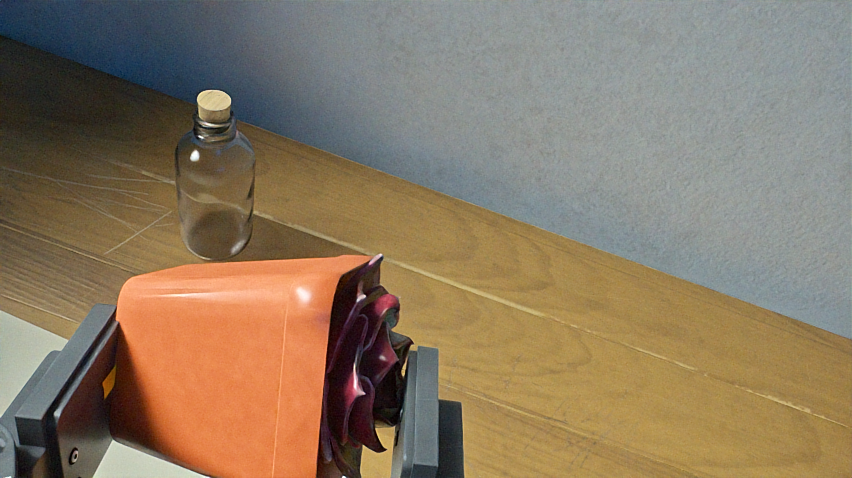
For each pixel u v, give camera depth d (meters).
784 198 0.432
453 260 0.435
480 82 0.430
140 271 0.382
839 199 0.422
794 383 0.433
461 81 0.433
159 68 0.490
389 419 0.174
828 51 0.362
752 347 0.444
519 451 0.364
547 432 0.374
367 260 0.186
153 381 0.164
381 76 0.446
